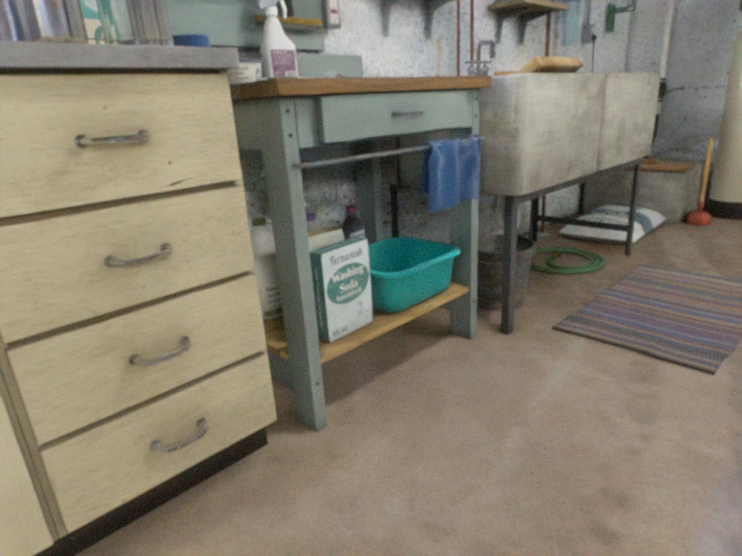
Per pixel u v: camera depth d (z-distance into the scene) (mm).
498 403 1390
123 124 821
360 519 1030
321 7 1673
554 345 1690
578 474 1115
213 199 957
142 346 917
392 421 1340
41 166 753
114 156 821
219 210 971
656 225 2919
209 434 1055
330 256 1297
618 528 972
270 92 1018
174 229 915
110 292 859
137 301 894
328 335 1349
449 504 1054
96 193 813
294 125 1076
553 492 1069
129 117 825
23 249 758
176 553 977
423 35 2087
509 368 1564
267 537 1000
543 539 958
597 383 1456
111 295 861
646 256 2520
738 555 901
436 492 1088
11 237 744
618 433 1239
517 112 1505
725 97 3225
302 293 1183
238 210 999
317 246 1395
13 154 726
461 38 2266
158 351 940
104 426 897
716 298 1958
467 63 2155
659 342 1649
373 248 1749
